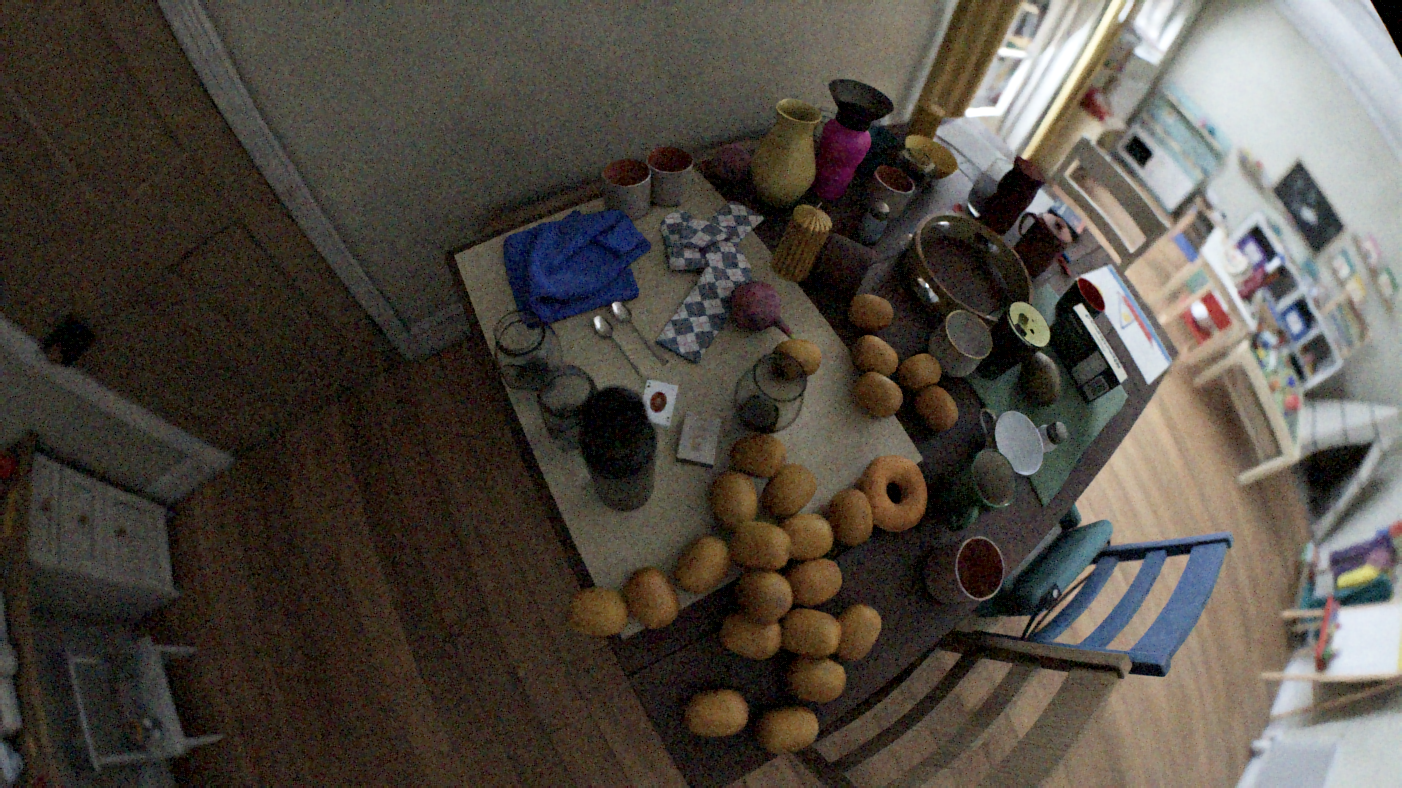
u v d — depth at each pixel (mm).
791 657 507
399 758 1025
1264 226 1348
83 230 451
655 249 723
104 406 763
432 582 1227
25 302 405
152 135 454
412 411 1425
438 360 1497
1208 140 1631
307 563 1222
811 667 457
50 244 400
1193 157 1849
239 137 592
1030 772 336
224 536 1230
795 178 684
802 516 525
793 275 694
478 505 1318
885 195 723
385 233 1027
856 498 523
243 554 1214
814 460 596
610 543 552
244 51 463
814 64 1136
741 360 649
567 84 921
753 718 479
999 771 372
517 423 611
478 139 943
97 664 689
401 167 897
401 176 917
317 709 1053
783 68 1117
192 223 658
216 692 1020
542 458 590
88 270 517
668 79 1023
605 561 544
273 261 886
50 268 430
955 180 857
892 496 583
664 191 724
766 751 464
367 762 1009
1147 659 371
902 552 554
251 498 1288
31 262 376
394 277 1164
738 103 1188
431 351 1491
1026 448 579
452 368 1485
